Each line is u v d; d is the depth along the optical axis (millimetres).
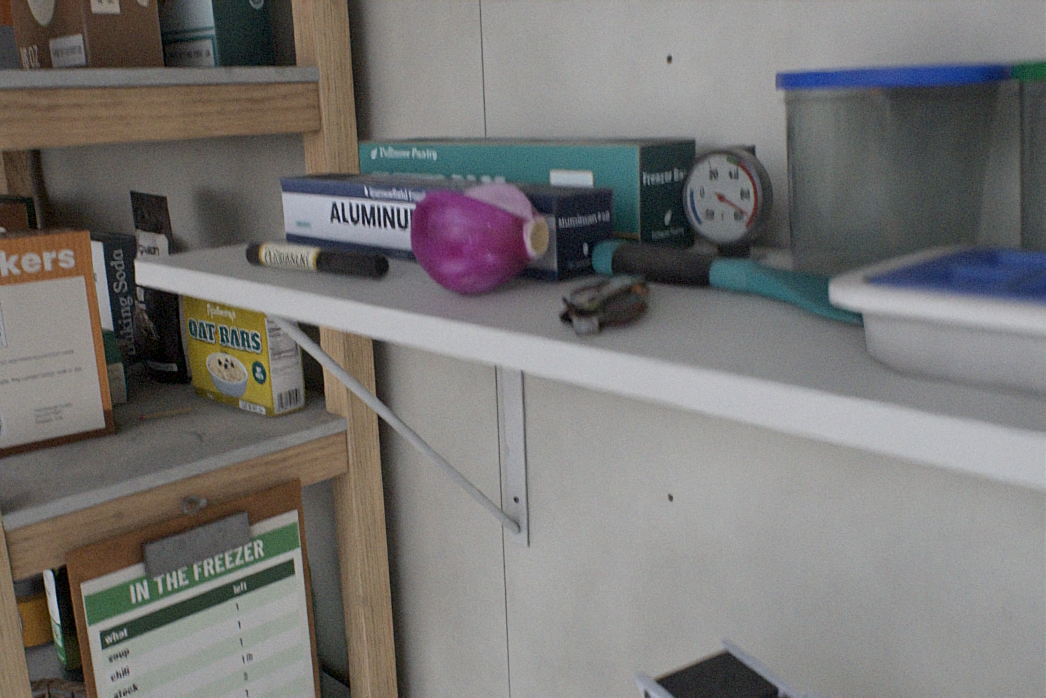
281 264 695
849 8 652
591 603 931
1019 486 635
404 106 980
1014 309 343
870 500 710
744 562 798
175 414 1078
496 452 984
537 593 982
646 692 493
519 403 942
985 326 351
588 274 627
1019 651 655
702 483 812
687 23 739
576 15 810
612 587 908
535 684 1012
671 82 759
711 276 564
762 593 791
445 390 1021
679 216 713
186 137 885
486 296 581
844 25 656
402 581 1143
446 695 1126
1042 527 629
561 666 978
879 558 713
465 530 1043
